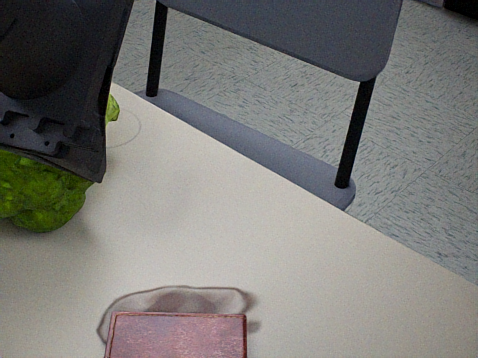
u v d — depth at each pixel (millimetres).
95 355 519
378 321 551
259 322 546
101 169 459
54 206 577
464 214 1794
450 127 2076
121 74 2231
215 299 561
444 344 537
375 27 1007
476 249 1702
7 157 537
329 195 1120
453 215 1790
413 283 582
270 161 1179
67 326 537
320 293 570
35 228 586
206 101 2134
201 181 669
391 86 2231
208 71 2262
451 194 1850
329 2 1036
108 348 514
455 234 1738
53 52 349
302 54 1090
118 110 682
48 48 344
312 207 647
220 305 558
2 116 375
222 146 711
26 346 523
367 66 1034
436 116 2116
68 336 531
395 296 571
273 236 617
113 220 626
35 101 372
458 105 2164
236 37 2431
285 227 626
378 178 1889
